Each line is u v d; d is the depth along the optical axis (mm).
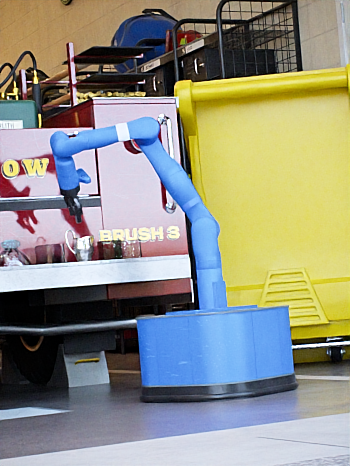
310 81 5728
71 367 6031
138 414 4247
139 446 3307
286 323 4731
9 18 12609
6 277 4809
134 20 9119
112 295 5252
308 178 5845
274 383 4636
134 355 8948
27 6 12166
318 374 5458
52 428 4003
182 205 4830
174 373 4602
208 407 4292
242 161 5883
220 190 5893
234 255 5880
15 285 4822
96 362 6083
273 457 2869
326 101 5842
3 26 12770
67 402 5046
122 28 9137
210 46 9085
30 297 5902
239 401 4428
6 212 5087
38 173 5156
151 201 5359
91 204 5244
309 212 5842
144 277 5049
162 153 4862
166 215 5384
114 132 4794
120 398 5025
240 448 3086
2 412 4828
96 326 5757
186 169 8304
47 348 6176
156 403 4637
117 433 3684
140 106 5372
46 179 5169
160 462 2947
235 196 5884
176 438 3424
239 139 5887
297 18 8063
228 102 5896
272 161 5867
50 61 11732
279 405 4147
